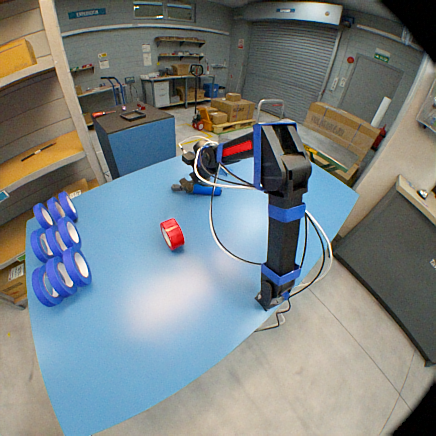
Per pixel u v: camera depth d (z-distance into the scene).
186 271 0.504
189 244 0.565
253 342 0.972
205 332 0.394
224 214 0.650
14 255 0.768
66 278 0.452
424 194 0.558
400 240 0.741
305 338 0.949
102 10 1.973
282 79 3.378
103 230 0.602
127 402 0.281
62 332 0.373
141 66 3.324
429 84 0.314
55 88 0.682
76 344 0.358
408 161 0.657
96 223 0.623
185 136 2.917
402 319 0.774
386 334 0.825
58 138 0.832
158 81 3.436
